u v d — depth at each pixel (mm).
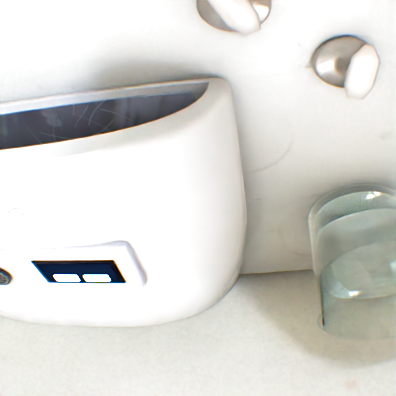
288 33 164
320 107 193
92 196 138
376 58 144
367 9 151
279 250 281
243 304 295
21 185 131
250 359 251
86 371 262
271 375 237
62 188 133
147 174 138
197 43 171
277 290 301
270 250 281
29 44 172
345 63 161
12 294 191
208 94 163
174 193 150
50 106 194
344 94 186
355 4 150
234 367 248
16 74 185
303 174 227
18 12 159
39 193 135
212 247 184
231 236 196
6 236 153
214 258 190
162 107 192
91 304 191
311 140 209
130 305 192
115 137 135
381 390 210
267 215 254
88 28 166
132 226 152
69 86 190
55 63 180
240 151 217
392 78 177
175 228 161
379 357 231
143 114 196
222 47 172
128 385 247
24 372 266
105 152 129
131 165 133
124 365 263
